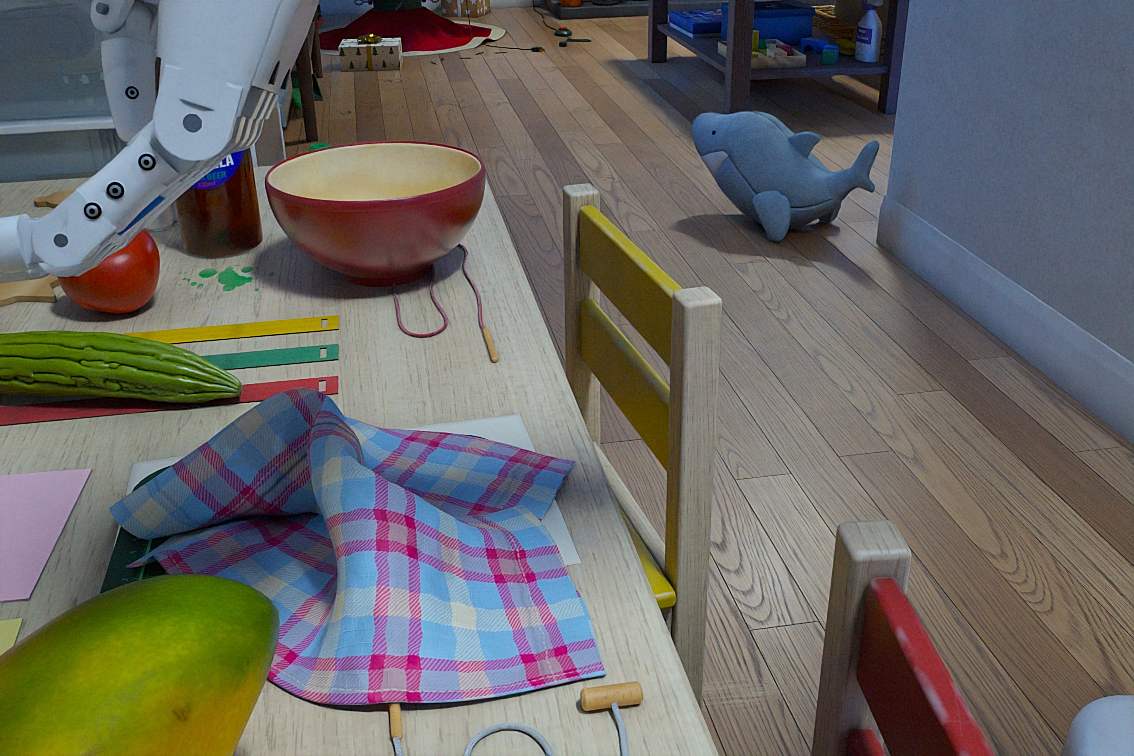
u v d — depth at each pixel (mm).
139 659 299
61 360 600
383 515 434
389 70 4126
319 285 775
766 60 3345
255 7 232
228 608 326
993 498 1497
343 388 633
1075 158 1699
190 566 457
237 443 490
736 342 1952
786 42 3677
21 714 280
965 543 1406
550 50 4430
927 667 441
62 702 284
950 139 2062
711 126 2500
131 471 555
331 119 3461
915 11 2146
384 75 4046
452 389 630
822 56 3412
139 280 713
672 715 399
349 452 451
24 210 937
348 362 664
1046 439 1634
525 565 470
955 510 1472
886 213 2335
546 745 384
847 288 2165
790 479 1548
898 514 1466
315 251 734
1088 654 1218
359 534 428
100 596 326
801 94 3666
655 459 1602
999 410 1716
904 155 2247
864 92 3678
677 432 799
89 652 298
